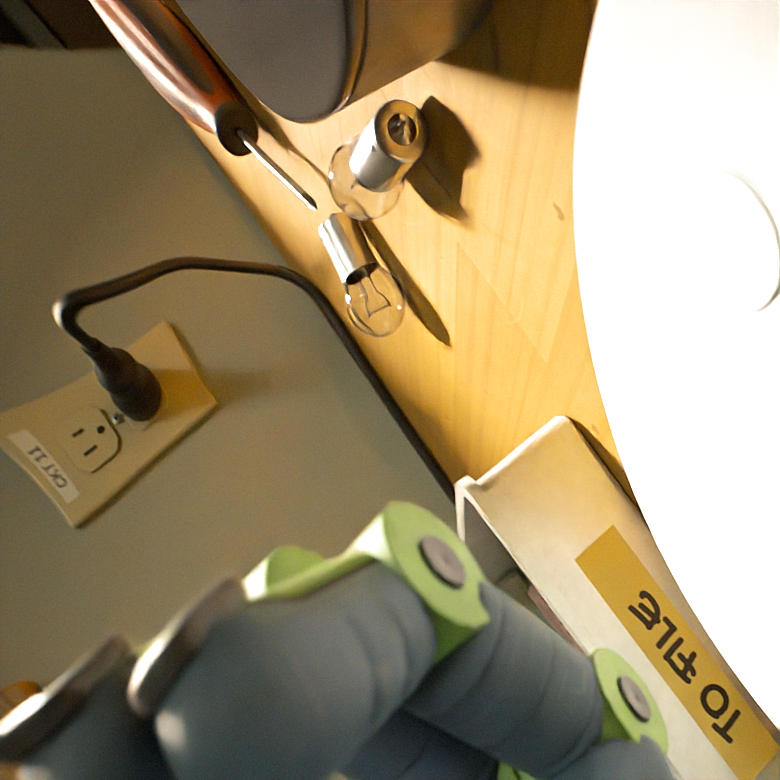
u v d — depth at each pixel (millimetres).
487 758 85
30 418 345
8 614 336
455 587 63
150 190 382
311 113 114
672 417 116
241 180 358
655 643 188
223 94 248
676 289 94
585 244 105
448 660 64
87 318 364
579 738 76
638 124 79
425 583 59
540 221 144
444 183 168
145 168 383
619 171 88
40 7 1329
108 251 371
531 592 343
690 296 93
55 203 369
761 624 139
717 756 188
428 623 58
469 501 195
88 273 367
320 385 397
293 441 389
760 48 59
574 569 186
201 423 376
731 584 138
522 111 123
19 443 342
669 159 79
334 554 388
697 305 93
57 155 373
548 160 128
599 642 185
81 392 353
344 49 90
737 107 67
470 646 64
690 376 105
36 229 364
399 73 111
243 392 385
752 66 61
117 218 375
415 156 152
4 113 371
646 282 99
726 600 145
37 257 362
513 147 134
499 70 119
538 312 171
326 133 209
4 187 365
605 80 78
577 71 104
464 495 184
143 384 340
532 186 138
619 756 75
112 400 357
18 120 371
